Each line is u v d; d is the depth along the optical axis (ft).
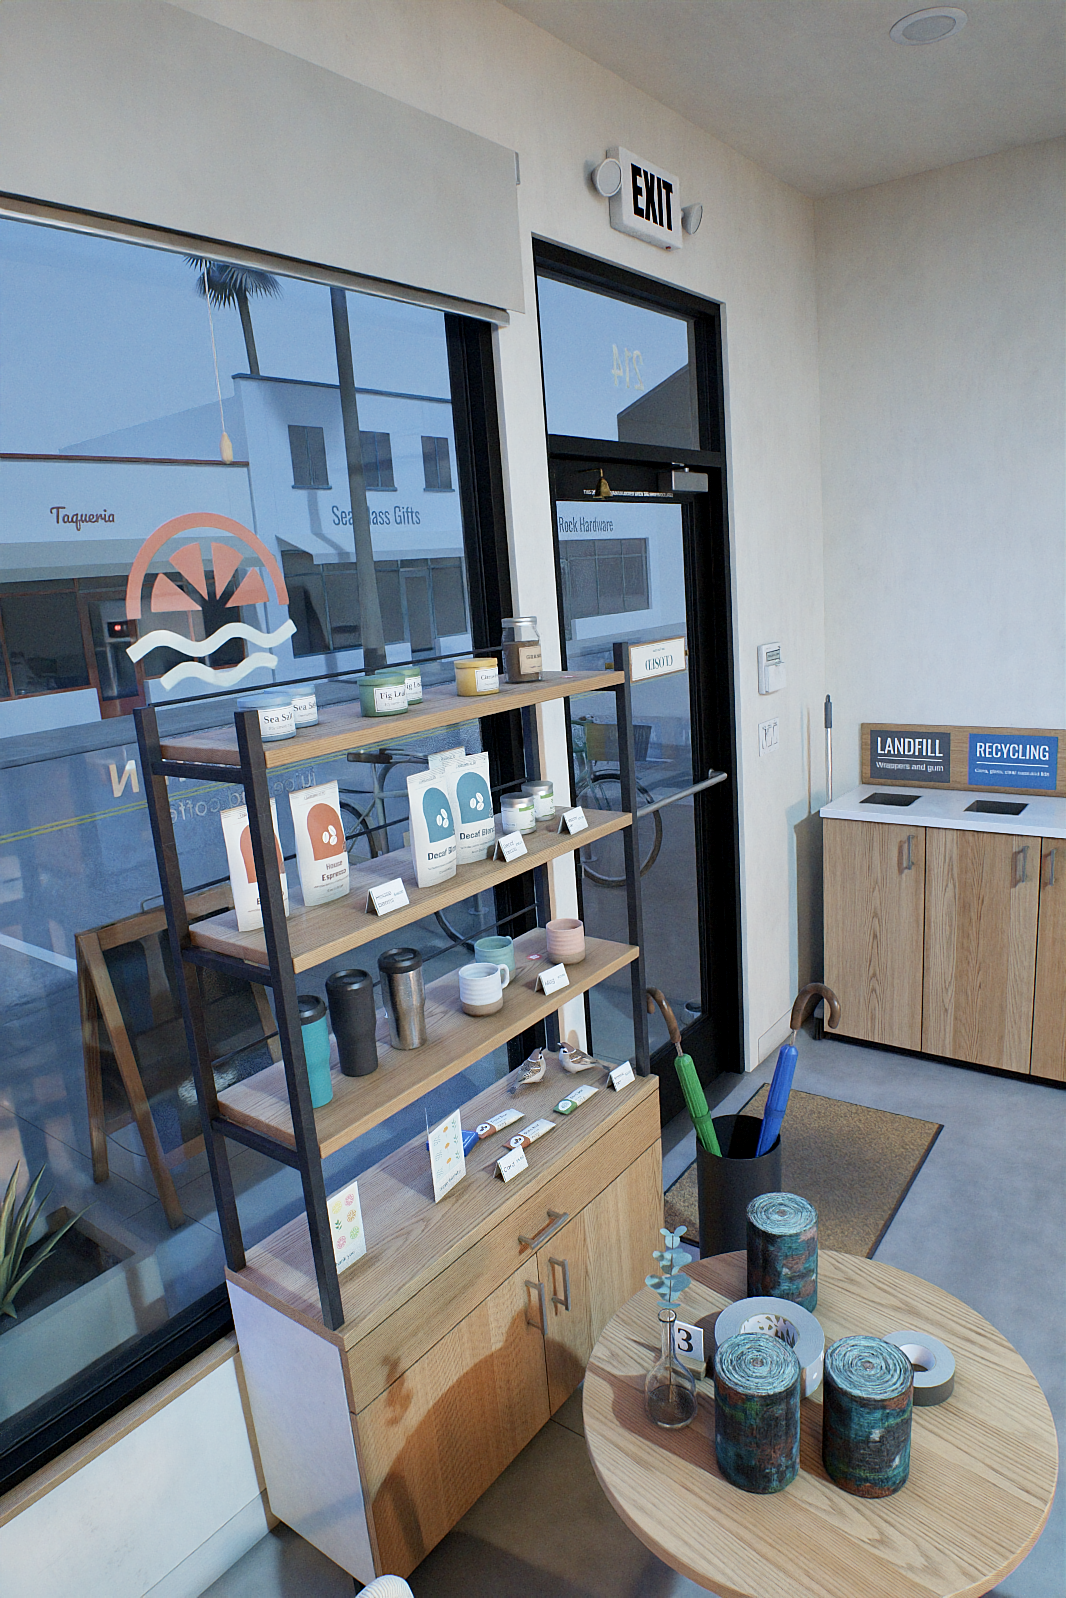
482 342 7.215
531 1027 8.399
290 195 5.425
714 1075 11.629
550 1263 6.659
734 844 11.151
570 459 8.575
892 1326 4.521
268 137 5.275
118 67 4.569
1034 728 11.308
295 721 5.258
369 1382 5.334
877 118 9.298
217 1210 5.671
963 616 11.553
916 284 11.040
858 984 11.859
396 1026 5.977
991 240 10.479
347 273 5.976
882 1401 3.559
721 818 11.129
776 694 11.591
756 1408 3.639
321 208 5.602
